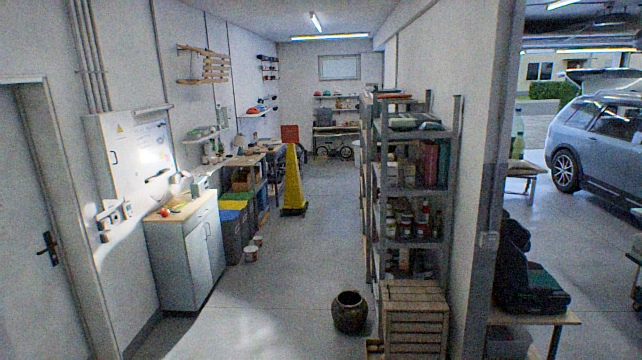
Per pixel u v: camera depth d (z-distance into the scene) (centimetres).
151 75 279.4
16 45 162.2
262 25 508.2
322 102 809.9
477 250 178.4
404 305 197.3
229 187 462.0
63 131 190.5
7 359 36.4
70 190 195.3
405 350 203.2
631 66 732.3
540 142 901.1
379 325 238.8
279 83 804.7
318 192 585.5
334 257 375.6
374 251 285.8
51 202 198.8
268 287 326.6
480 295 186.2
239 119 508.8
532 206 488.8
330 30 599.8
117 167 217.4
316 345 253.5
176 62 321.1
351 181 637.7
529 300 197.2
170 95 309.7
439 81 240.5
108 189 215.8
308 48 776.3
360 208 481.4
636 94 468.6
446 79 223.4
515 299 198.2
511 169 174.2
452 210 215.2
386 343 202.2
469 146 183.1
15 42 161.6
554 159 555.6
